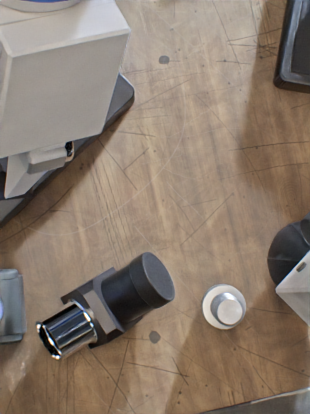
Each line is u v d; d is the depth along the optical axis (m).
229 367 0.790
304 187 0.795
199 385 0.789
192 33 0.797
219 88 0.796
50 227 0.790
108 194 0.792
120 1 0.796
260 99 0.796
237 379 0.789
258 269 0.792
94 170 0.792
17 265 0.789
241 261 0.792
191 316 0.790
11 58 0.466
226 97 0.796
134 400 0.787
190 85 0.795
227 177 0.794
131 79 0.795
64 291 0.789
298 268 0.535
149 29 0.796
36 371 0.787
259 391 0.789
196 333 0.790
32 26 0.475
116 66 0.504
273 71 0.797
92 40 0.480
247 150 0.795
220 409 0.785
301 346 0.791
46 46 0.471
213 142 0.794
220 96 0.796
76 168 0.792
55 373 0.787
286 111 0.796
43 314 0.788
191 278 0.791
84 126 0.534
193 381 0.789
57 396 0.786
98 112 0.530
